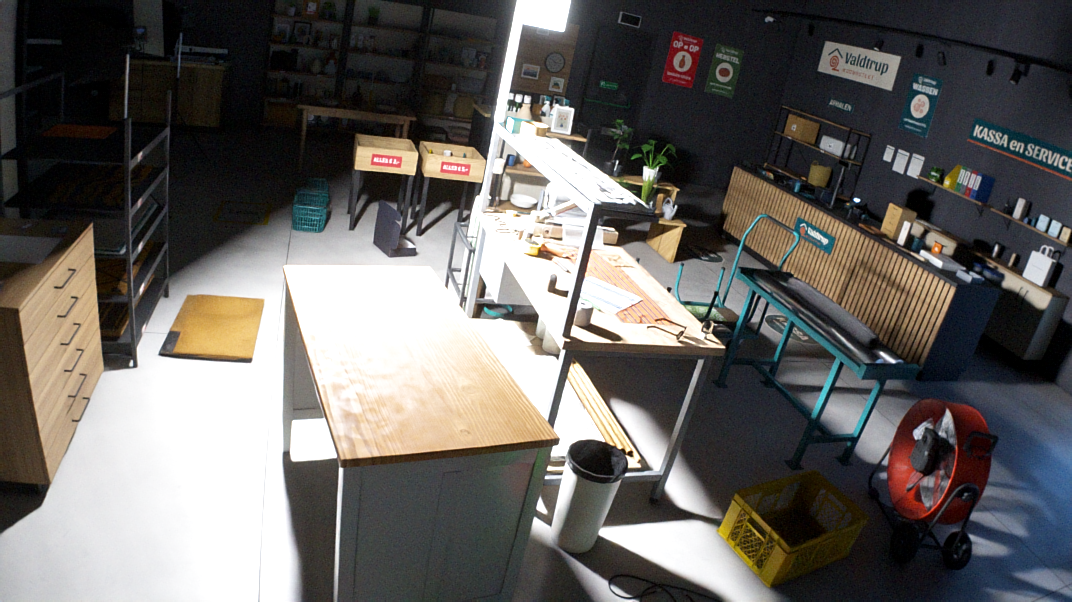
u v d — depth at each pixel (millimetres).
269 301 4238
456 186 7721
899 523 3222
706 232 8140
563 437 3089
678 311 3048
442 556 1950
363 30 8531
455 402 1967
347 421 1770
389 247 5301
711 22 9745
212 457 2785
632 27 9484
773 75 10425
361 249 5373
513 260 3223
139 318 3426
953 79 7280
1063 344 5843
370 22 8296
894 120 8278
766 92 10535
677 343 2720
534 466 1929
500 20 8963
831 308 3685
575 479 2589
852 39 8999
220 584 2182
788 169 10331
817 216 6467
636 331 2748
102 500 2371
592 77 9895
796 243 4582
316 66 8273
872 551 3042
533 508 2014
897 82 8198
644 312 2947
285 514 2588
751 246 7511
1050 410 5219
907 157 8068
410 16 8612
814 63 9832
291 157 7618
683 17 9601
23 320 1995
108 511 2330
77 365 2617
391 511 1788
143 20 6033
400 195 6176
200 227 5147
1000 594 2821
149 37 6083
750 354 4997
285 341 2692
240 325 3793
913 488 3190
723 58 10065
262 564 2321
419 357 2164
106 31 4195
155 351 3420
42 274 2191
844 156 8894
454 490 1842
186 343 3486
